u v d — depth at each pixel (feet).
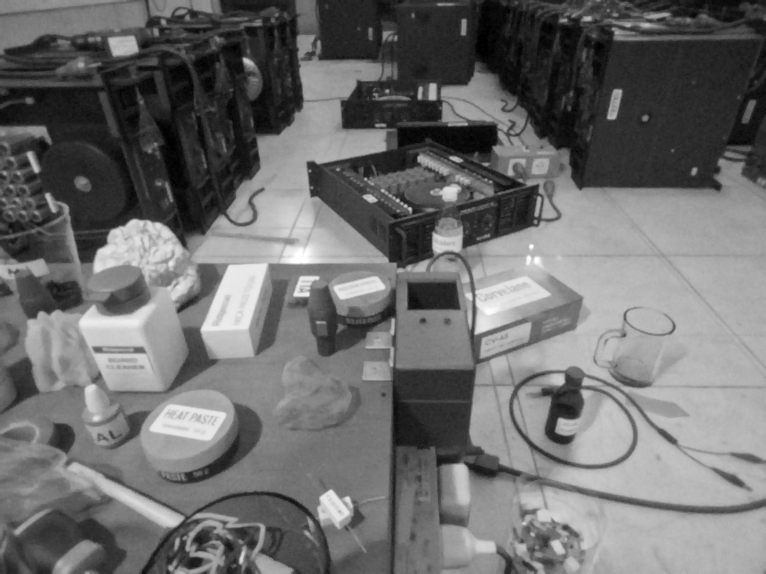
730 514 2.278
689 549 2.146
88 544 1.006
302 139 7.596
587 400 2.896
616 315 3.598
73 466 1.181
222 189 5.152
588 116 5.335
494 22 11.889
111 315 1.330
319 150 7.105
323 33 14.085
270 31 7.269
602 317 3.580
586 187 5.705
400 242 4.076
